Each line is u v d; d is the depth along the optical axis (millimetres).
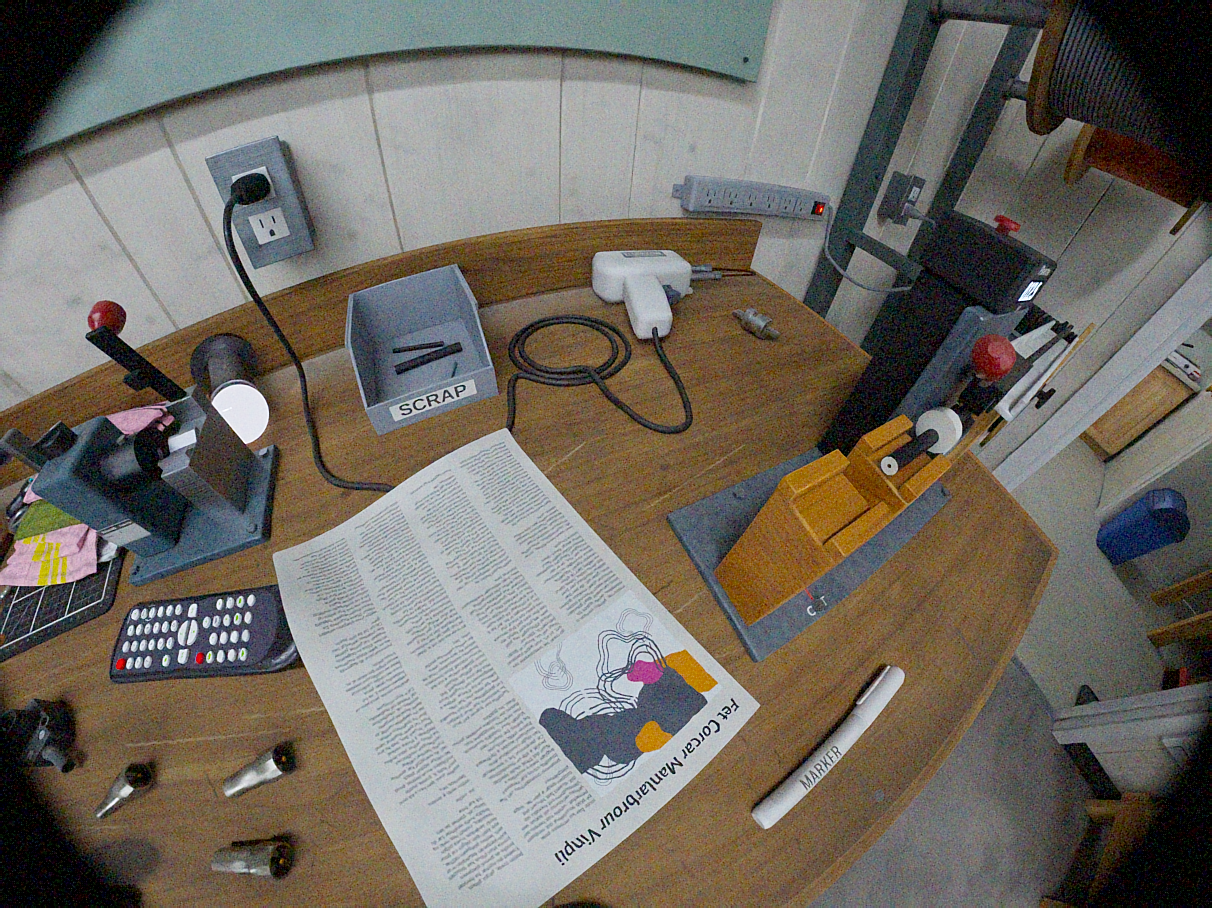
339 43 180
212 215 231
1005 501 299
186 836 99
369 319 362
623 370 378
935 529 274
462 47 228
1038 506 1418
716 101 365
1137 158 252
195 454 187
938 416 176
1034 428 759
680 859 134
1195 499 849
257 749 141
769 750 172
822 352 439
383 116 255
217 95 167
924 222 697
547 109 316
